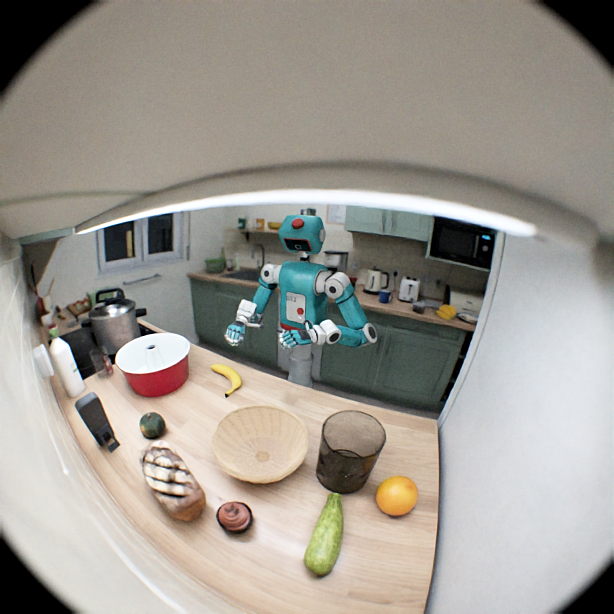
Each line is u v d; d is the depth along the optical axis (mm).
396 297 1939
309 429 544
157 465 282
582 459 83
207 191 180
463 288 1786
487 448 278
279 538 268
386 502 303
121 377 593
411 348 1659
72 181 91
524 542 89
